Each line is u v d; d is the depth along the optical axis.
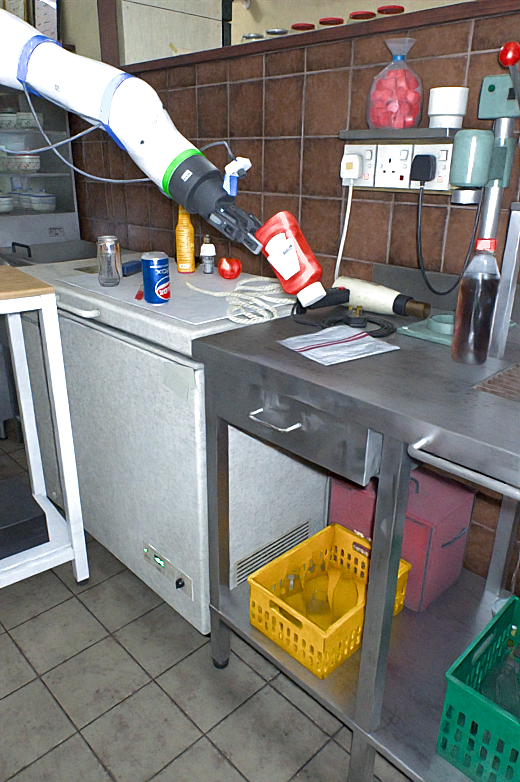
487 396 0.884
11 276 1.516
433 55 1.273
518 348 1.111
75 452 1.801
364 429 0.886
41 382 1.860
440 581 1.398
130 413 1.475
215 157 1.857
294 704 1.358
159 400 1.355
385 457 0.887
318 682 1.191
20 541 1.620
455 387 0.918
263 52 1.608
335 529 1.484
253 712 1.337
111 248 1.601
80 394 1.666
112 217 2.393
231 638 1.542
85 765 1.217
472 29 1.203
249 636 1.304
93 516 1.825
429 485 1.418
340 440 0.929
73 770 1.207
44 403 1.886
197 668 1.451
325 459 0.964
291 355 1.058
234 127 1.763
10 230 2.363
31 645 1.513
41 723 1.306
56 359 1.462
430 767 1.027
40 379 1.859
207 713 1.334
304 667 1.226
